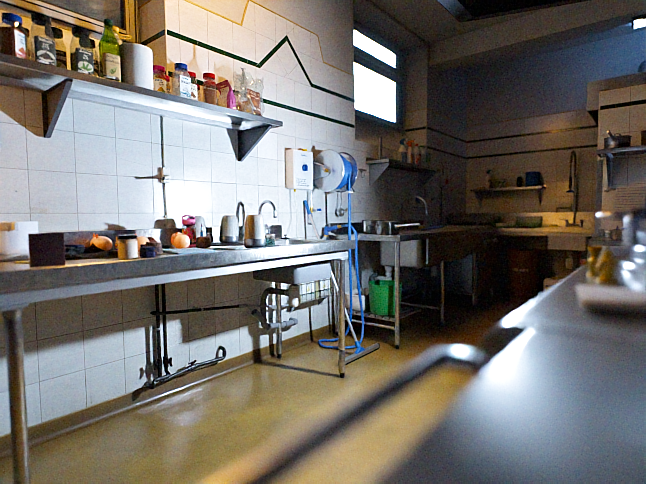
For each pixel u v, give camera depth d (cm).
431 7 415.4
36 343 191.6
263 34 293.9
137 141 225.6
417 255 365.6
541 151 545.1
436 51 498.3
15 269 132.6
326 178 326.8
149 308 234.1
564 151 528.2
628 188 310.4
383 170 395.7
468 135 605.5
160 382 235.4
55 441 194.3
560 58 526.2
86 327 208.3
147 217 231.4
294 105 321.0
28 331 189.0
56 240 141.4
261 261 208.5
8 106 180.5
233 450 185.4
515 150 565.5
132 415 219.1
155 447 188.4
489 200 591.3
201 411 222.9
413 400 233.6
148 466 174.1
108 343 217.0
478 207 601.9
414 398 236.2
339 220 371.3
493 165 585.2
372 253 416.4
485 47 461.7
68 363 202.4
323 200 352.6
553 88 533.0
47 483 163.6
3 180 180.0
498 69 574.7
